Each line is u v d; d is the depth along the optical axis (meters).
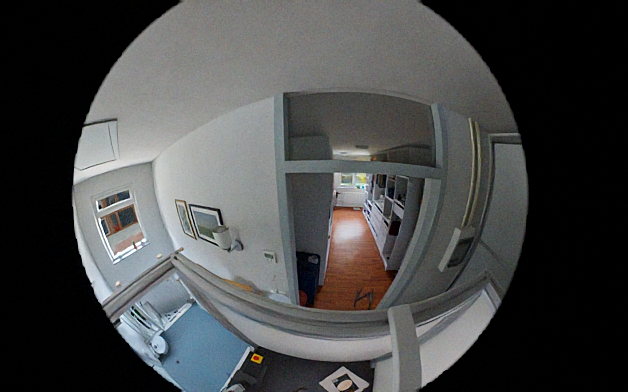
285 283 0.836
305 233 1.746
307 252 1.823
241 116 0.601
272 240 0.746
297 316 0.144
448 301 0.071
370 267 2.194
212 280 0.195
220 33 0.094
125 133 0.208
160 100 0.226
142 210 1.107
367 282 1.839
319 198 1.570
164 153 0.975
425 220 0.522
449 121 0.292
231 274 1.039
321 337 0.117
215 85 0.325
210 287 0.176
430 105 0.343
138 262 0.810
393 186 2.341
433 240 0.470
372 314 0.126
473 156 0.249
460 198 0.360
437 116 0.321
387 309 0.125
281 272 0.808
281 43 0.188
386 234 2.336
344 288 1.813
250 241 0.805
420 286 0.547
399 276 0.699
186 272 0.193
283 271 0.800
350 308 1.396
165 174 1.049
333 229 3.936
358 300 1.438
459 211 0.374
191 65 0.160
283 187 0.626
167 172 1.016
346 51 0.210
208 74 0.243
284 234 0.695
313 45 0.200
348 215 4.903
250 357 0.373
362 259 2.478
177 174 0.929
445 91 0.177
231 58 0.208
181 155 0.845
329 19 0.094
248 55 0.217
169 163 0.959
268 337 0.288
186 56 0.113
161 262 0.190
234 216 0.788
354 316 0.131
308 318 0.140
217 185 0.769
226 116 0.626
